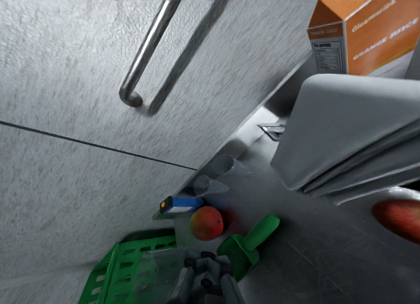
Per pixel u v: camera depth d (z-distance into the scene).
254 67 0.259
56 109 0.195
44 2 0.136
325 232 0.181
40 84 0.173
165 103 0.244
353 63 0.169
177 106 0.256
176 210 0.349
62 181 0.274
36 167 0.238
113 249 0.393
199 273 0.130
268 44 0.240
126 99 0.175
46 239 0.375
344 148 0.094
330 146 0.106
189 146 0.335
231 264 0.255
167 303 0.089
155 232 0.606
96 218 0.392
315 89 0.110
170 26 0.180
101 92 0.200
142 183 0.363
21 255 0.382
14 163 0.222
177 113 0.265
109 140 0.253
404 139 0.067
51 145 0.224
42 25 0.144
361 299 0.137
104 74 0.188
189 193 0.433
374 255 0.144
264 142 0.345
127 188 0.355
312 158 0.132
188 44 0.199
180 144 0.320
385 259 0.138
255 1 0.194
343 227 0.170
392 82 0.069
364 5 0.121
